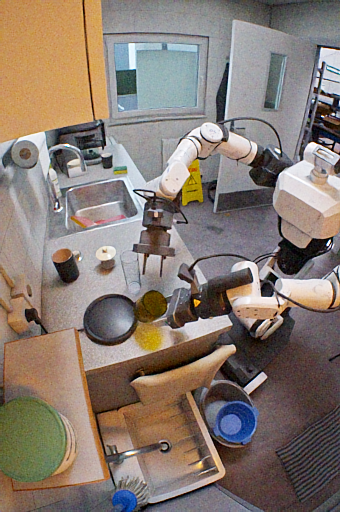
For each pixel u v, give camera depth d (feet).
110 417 3.218
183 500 2.183
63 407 1.031
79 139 6.282
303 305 1.424
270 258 3.306
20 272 2.128
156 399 2.891
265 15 6.041
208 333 2.322
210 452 2.846
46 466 0.644
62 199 4.239
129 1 4.874
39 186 3.626
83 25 0.546
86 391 1.135
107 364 2.068
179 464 3.326
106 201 5.016
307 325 5.516
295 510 2.466
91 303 2.490
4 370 1.137
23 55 0.541
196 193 9.466
